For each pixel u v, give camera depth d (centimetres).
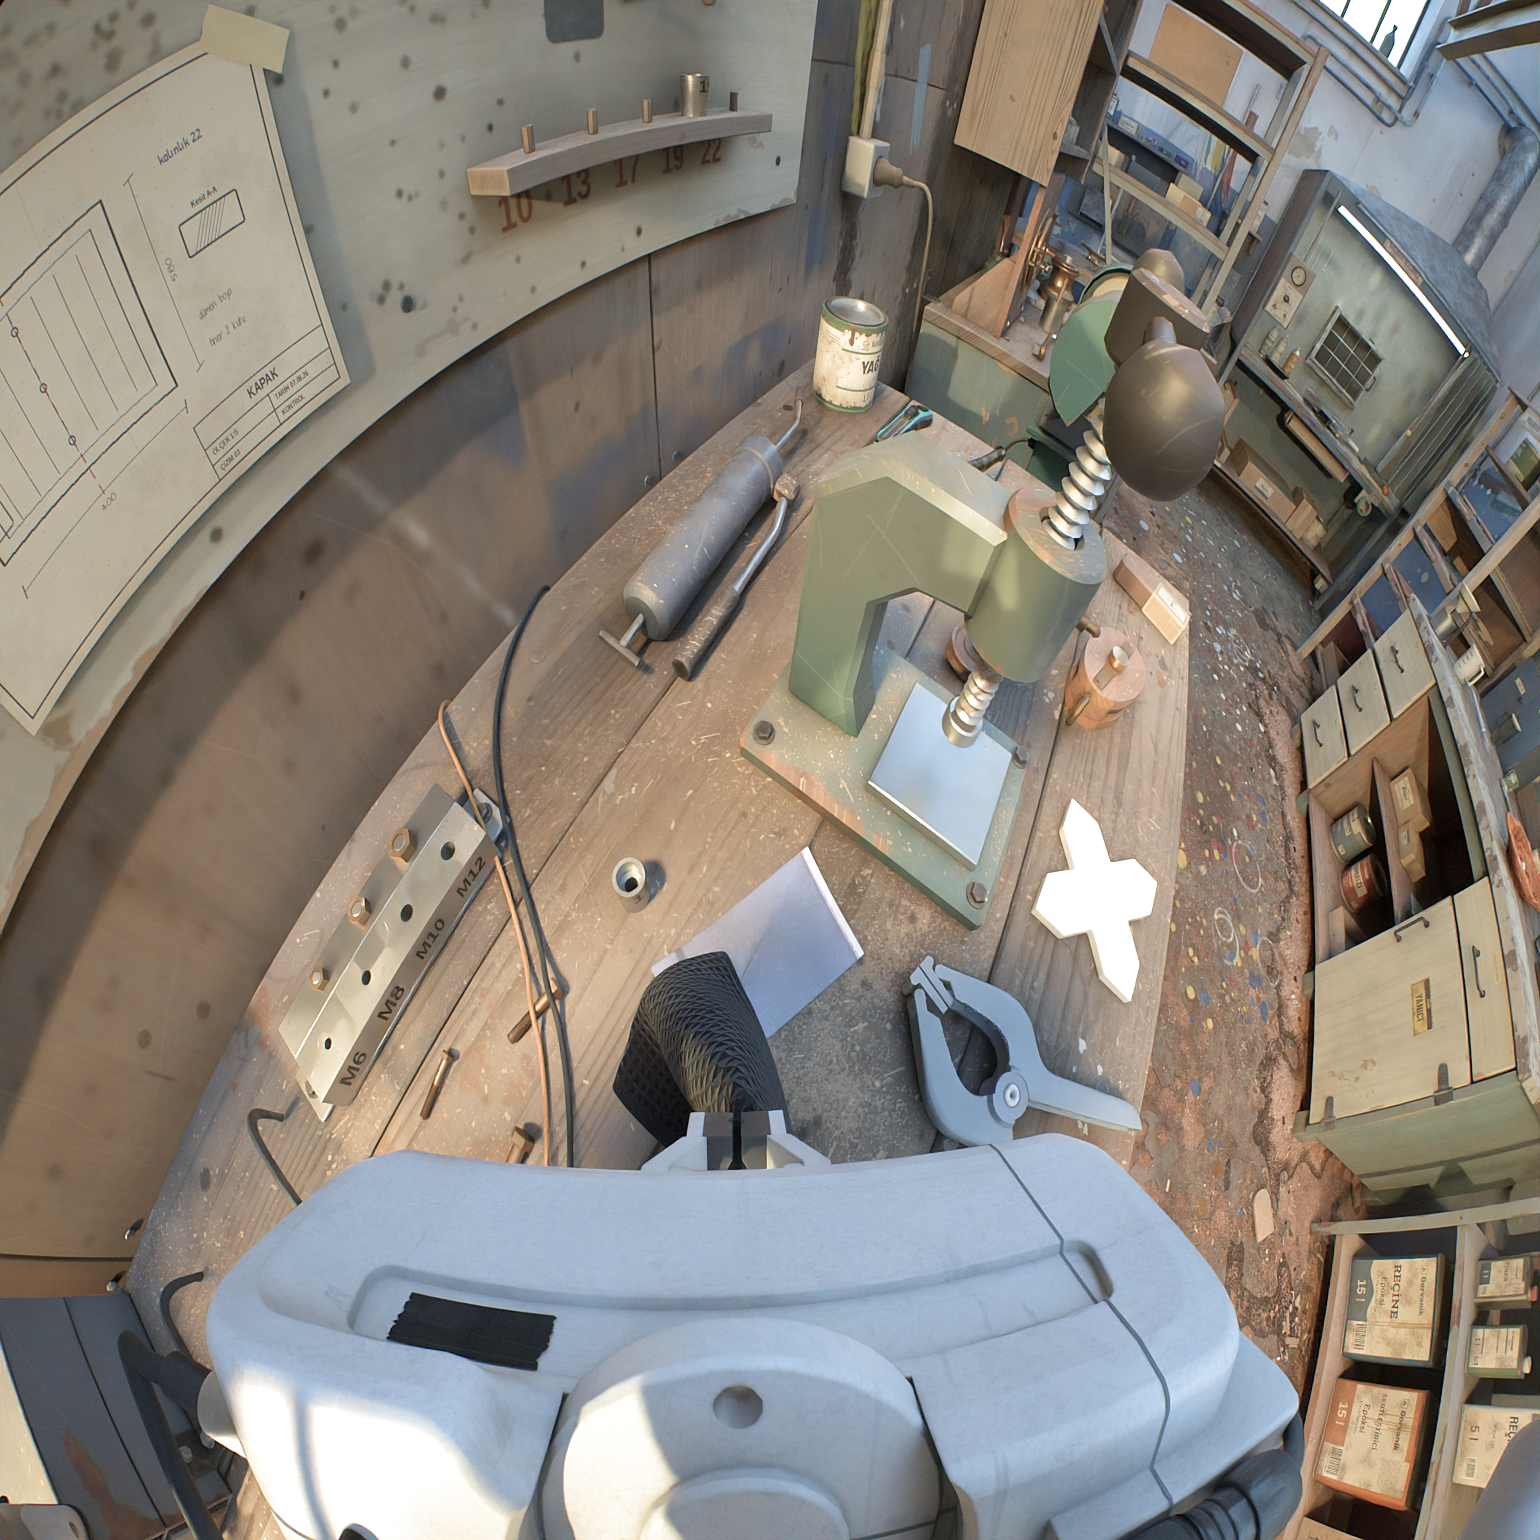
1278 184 155.6
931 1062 35.0
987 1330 7.2
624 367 46.6
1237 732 189.4
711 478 57.8
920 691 45.5
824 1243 9.1
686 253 44.6
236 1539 15.6
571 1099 33.0
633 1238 8.9
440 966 34.8
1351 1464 67.1
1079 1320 6.8
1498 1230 65.8
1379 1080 97.9
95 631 13.0
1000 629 28.1
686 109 29.4
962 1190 10.4
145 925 21.8
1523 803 90.8
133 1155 22.4
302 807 34.0
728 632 49.4
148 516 14.0
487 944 36.1
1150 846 48.0
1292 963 150.1
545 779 41.3
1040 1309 7.4
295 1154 27.8
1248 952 149.4
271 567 24.3
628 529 52.9
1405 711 123.2
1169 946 145.0
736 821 42.4
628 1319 7.4
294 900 35.9
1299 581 272.5
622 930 38.0
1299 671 223.2
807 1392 5.3
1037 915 42.8
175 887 23.9
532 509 45.5
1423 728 119.4
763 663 48.4
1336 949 139.8
